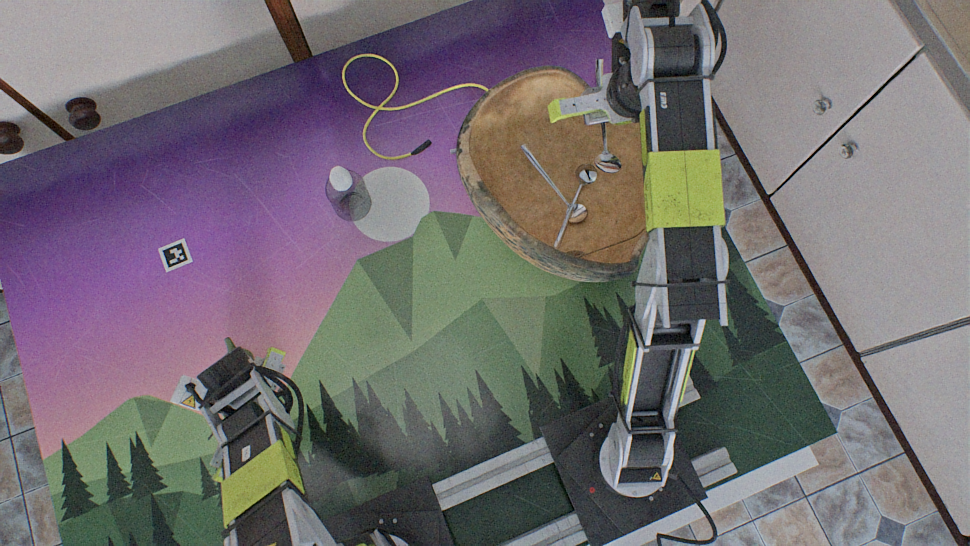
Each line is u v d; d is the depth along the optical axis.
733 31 1.745
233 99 1.248
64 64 1.191
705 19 0.698
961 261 1.324
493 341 1.128
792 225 1.818
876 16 1.298
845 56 1.410
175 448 1.080
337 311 1.141
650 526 1.054
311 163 1.214
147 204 1.191
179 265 1.161
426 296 1.149
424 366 1.117
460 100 1.250
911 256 1.445
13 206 1.189
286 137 1.228
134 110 1.363
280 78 1.260
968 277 1.323
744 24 1.691
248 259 1.165
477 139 1.096
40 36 1.120
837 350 1.851
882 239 1.510
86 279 1.154
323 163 1.214
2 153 1.269
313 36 1.368
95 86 1.265
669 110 0.684
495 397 1.103
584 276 1.029
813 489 1.753
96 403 1.098
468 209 1.192
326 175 1.208
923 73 1.245
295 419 1.093
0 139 1.245
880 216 1.488
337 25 1.366
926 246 1.395
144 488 1.063
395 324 1.135
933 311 1.446
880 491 1.753
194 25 1.222
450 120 1.239
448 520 1.052
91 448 1.079
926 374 1.541
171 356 1.119
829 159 1.577
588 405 1.101
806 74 1.543
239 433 0.768
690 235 0.672
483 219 1.187
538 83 1.108
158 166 1.211
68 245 1.170
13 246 1.169
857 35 1.359
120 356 1.119
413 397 1.103
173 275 1.157
